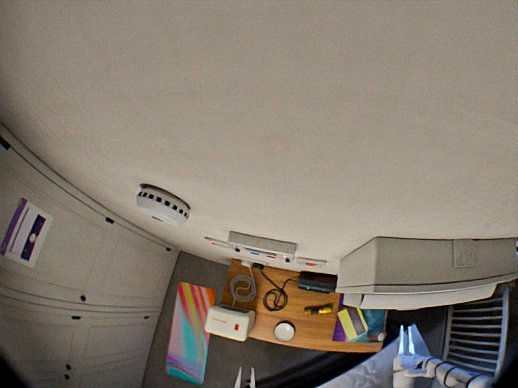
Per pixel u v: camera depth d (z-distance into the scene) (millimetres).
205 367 1181
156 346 1294
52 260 612
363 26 65
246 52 91
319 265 546
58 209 684
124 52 100
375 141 118
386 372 630
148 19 80
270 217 287
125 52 100
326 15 66
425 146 107
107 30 86
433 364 395
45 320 464
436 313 1094
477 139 84
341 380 672
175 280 1693
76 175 496
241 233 425
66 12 71
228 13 75
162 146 189
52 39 88
